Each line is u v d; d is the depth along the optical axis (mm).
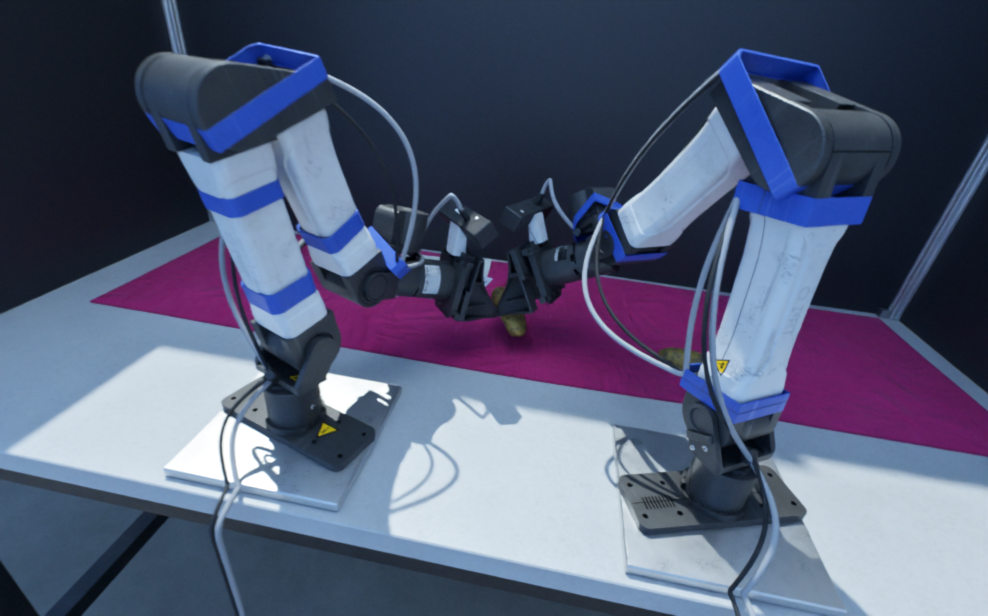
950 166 872
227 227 420
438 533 479
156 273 915
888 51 808
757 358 425
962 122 837
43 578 1163
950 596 465
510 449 588
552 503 523
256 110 367
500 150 996
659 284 1068
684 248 1028
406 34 922
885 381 792
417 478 537
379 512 495
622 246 572
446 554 472
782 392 466
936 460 634
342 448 538
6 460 529
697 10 826
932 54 800
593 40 874
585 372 744
